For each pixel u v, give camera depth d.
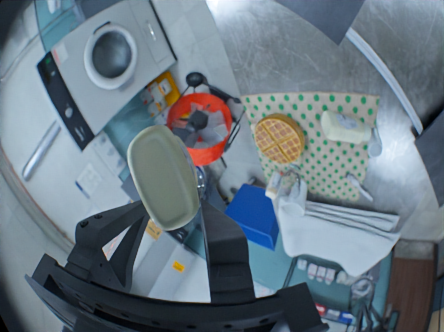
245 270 0.066
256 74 0.464
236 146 2.260
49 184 1.215
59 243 1.275
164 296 2.248
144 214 0.120
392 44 0.188
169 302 0.053
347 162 0.464
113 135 2.034
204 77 1.748
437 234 0.802
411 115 0.223
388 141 0.326
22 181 0.809
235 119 1.899
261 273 2.435
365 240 0.492
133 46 1.247
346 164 0.471
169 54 1.641
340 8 0.211
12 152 0.643
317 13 0.248
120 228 0.084
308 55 0.344
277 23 0.332
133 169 0.104
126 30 1.140
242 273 0.065
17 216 0.587
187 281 2.778
